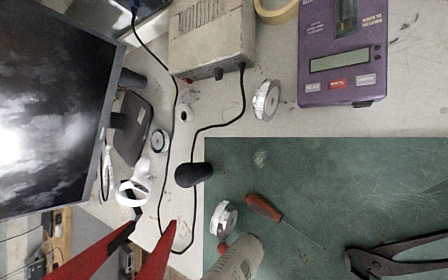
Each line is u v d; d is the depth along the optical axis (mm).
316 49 230
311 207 262
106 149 625
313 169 261
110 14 453
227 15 274
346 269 237
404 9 209
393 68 214
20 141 338
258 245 292
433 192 193
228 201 318
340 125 244
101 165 689
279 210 289
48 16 290
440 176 190
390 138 213
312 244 261
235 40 265
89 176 481
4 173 343
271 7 303
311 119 265
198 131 391
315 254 258
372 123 225
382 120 219
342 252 239
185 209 420
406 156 205
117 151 594
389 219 213
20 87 304
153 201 495
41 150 371
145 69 524
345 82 209
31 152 360
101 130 445
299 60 243
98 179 713
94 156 464
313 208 260
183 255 423
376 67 196
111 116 533
